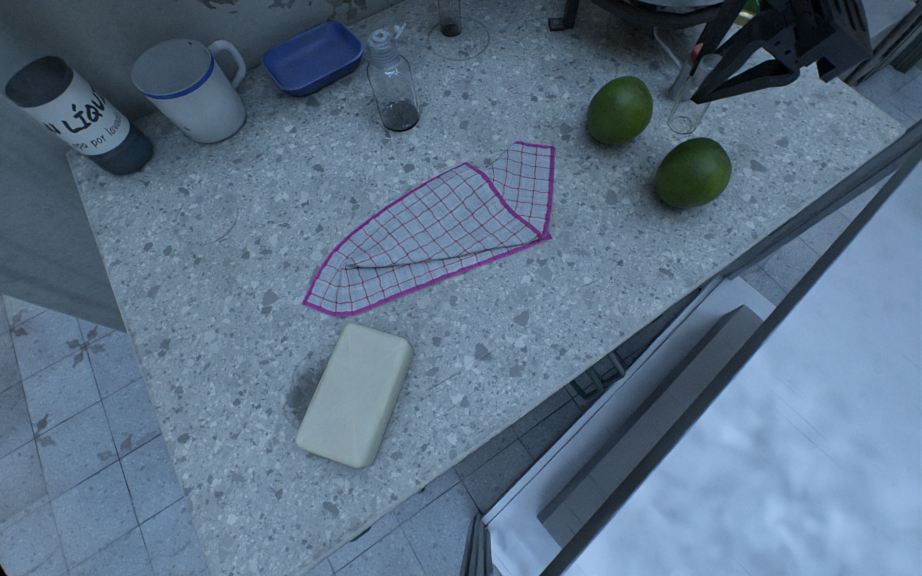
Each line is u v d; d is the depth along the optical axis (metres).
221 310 0.423
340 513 0.351
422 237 0.445
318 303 0.423
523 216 0.457
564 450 1.022
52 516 1.111
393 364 0.359
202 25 0.490
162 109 0.454
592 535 0.343
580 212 0.461
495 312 0.418
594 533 0.343
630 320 0.413
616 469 0.913
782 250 1.389
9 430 1.197
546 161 0.487
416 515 1.103
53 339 1.302
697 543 0.335
